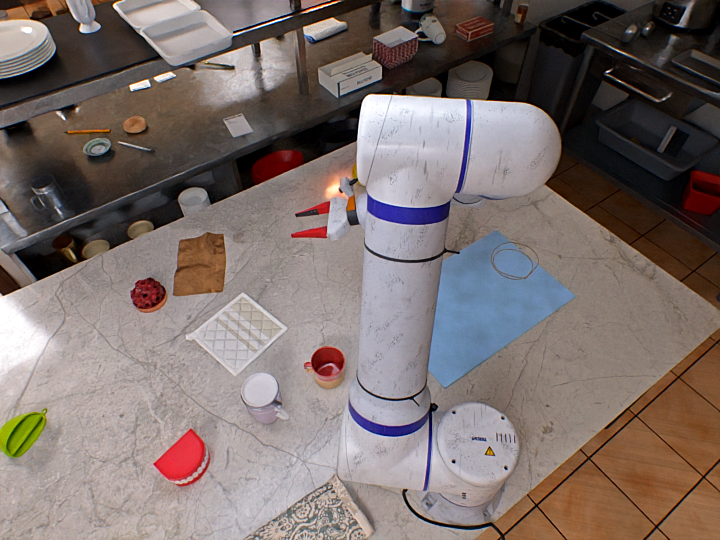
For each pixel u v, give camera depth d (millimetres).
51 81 1459
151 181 1687
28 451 1209
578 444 1201
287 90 2025
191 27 1649
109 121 1908
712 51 2210
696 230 2361
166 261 1580
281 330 1407
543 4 2733
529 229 1645
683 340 1376
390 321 804
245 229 1663
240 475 1167
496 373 1321
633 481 1923
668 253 2642
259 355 1361
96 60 1531
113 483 1159
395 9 2466
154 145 1811
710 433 2036
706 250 2648
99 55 1550
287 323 1428
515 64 2526
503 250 1586
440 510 1065
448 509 1052
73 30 1655
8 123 1410
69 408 1276
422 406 909
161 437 1226
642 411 2098
